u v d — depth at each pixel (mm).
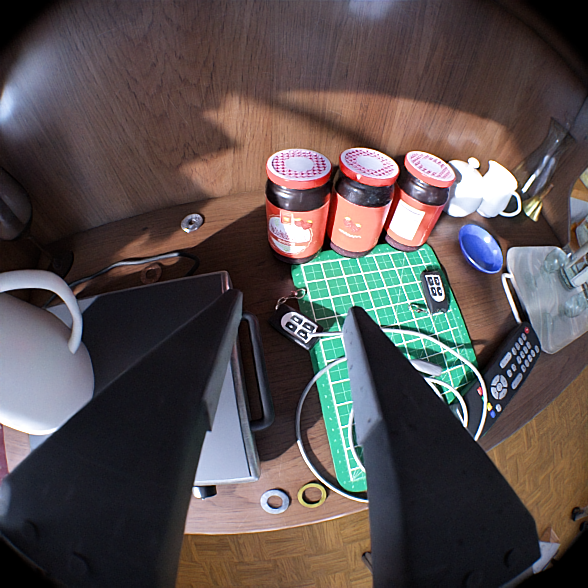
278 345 303
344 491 230
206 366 61
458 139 348
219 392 69
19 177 224
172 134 282
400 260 356
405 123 321
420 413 55
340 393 277
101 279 335
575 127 242
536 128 293
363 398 67
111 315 262
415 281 341
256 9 157
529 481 788
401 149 369
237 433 217
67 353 176
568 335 305
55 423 151
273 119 298
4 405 100
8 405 103
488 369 259
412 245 336
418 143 358
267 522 212
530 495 739
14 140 172
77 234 374
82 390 189
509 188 334
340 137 340
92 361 237
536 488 751
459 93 262
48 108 169
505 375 253
